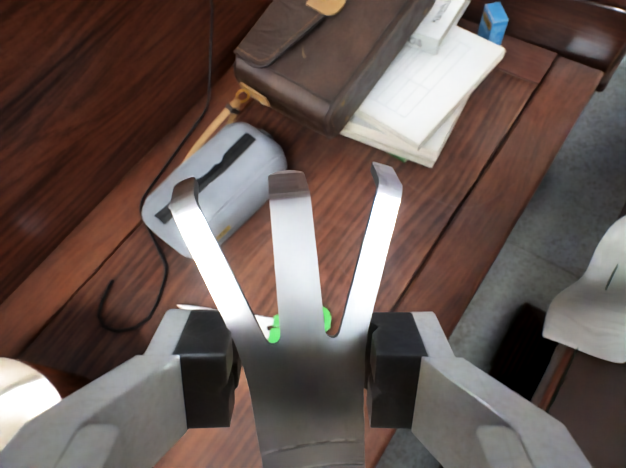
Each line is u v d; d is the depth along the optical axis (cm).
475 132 69.2
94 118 61.5
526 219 104.4
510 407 7.2
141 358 8.1
